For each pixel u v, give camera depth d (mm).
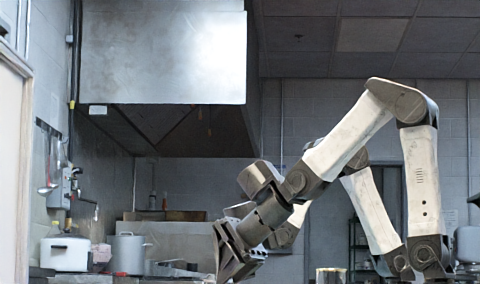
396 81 10496
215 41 6547
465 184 10325
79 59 6580
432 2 7718
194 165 10497
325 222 14341
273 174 1932
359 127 1872
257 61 8916
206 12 6574
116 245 6504
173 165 10508
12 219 2715
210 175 10475
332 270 2058
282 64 9937
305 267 10293
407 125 1824
